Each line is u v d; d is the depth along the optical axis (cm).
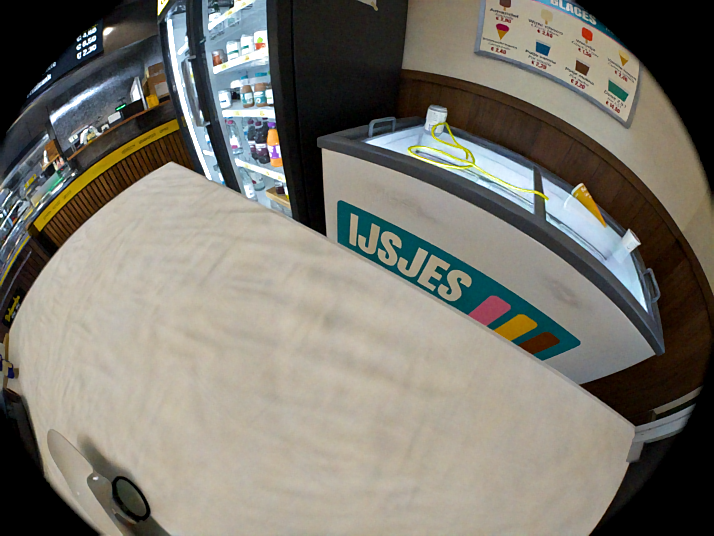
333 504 8.5
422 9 30.7
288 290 18.8
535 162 58.4
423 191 41.3
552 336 39.6
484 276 45.2
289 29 24.8
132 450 8.0
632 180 27.5
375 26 35.2
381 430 12.2
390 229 55.4
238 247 21.8
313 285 19.2
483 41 32.3
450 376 14.5
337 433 12.0
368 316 17.6
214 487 8.2
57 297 15.5
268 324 16.8
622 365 23.4
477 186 35.1
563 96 30.7
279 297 18.4
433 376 14.5
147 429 9.9
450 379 14.3
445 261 50.6
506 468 9.1
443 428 12.0
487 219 35.9
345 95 53.6
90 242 23.2
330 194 60.4
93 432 7.2
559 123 39.6
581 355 34.4
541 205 35.1
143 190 32.5
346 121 62.6
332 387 14.1
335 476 10.0
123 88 156.9
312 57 35.6
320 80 43.4
